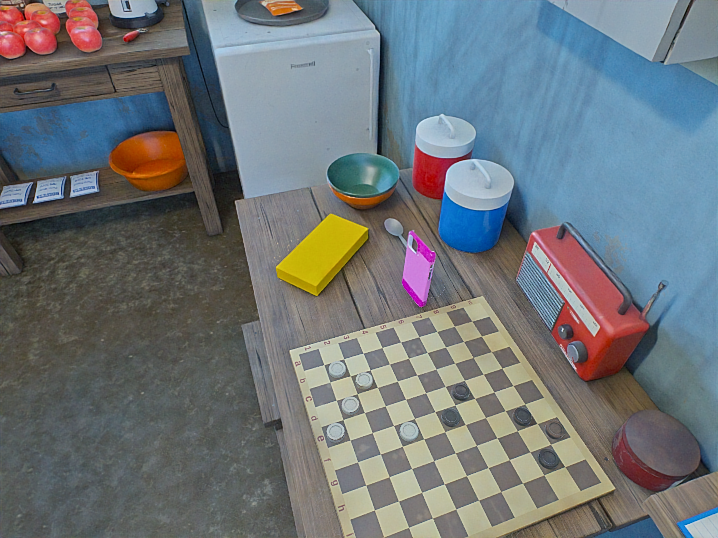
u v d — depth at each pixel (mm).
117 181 2121
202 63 2146
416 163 1169
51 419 1592
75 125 2168
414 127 1614
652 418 733
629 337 754
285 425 790
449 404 801
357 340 890
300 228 1122
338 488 709
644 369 840
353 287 996
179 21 1741
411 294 971
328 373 842
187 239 2188
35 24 1554
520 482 715
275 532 1358
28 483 1451
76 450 1520
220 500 1416
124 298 1949
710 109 629
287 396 826
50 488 1441
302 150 1866
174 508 1402
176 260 2096
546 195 1003
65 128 2164
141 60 1585
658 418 733
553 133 940
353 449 749
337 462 736
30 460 1498
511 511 687
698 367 732
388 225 1120
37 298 1950
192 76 2171
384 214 1156
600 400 820
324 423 779
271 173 1895
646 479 703
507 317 942
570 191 929
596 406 812
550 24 882
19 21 1658
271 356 882
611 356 785
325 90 1726
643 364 840
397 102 1716
